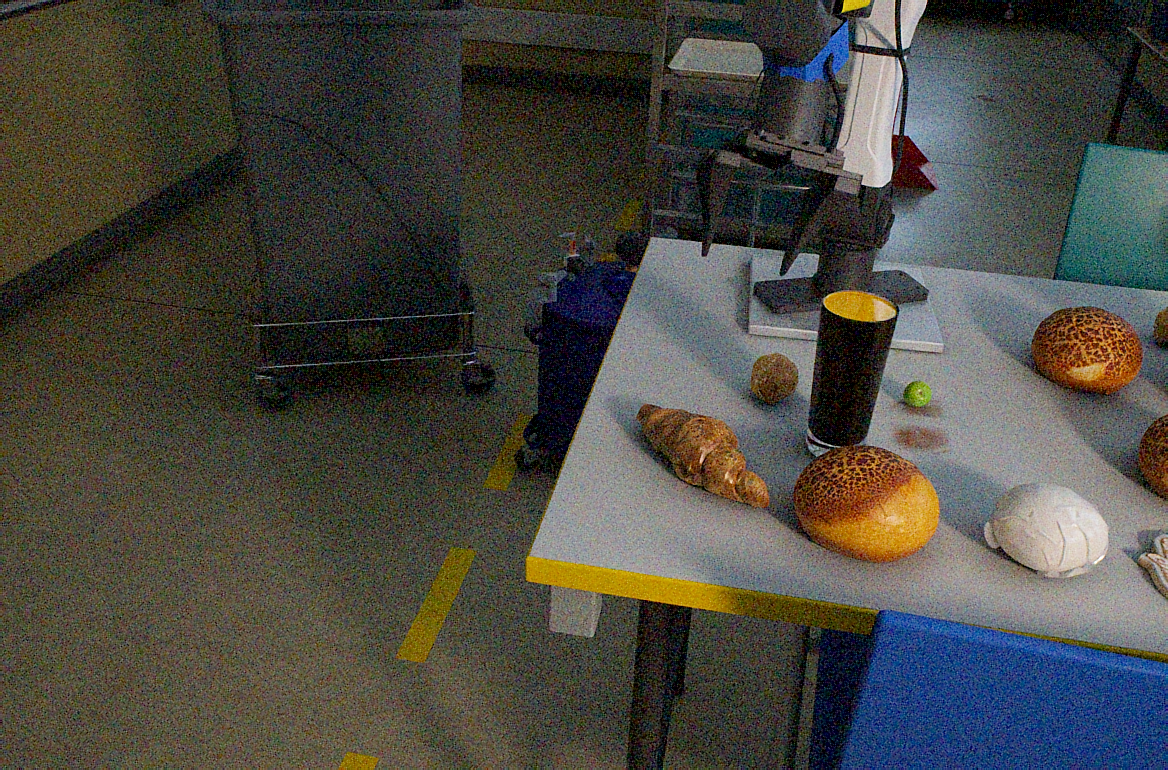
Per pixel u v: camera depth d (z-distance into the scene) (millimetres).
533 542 845
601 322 1990
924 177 3914
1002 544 835
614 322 1991
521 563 1967
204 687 1674
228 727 1606
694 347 1148
